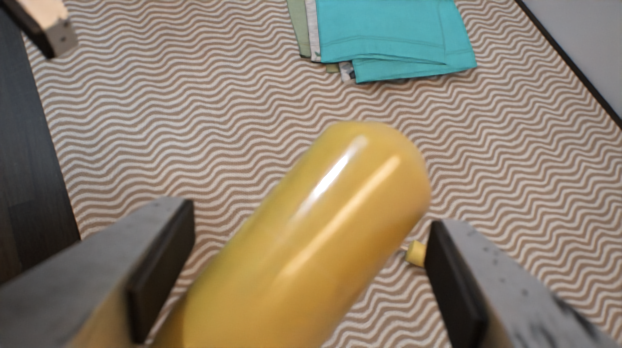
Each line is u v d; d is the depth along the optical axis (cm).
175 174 42.4
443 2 54.6
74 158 41.6
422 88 51.8
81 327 5.7
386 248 8.8
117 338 6.8
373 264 8.7
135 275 7.3
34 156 41.2
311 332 8.2
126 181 41.4
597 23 53.2
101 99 44.8
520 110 52.5
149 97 45.7
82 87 45.1
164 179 42.0
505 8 60.2
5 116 42.6
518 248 44.4
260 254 8.2
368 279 8.8
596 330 6.4
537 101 53.5
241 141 45.1
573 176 49.3
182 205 9.6
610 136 52.8
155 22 50.2
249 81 48.5
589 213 47.5
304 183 8.7
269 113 47.1
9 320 5.7
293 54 51.1
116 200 40.4
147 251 7.8
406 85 51.6
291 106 47.9
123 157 42.4
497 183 47.4
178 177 42.3
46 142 42.0
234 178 43.1
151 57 48.0
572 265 44.4
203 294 8.2
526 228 45.5
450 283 8.2
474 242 8.8
